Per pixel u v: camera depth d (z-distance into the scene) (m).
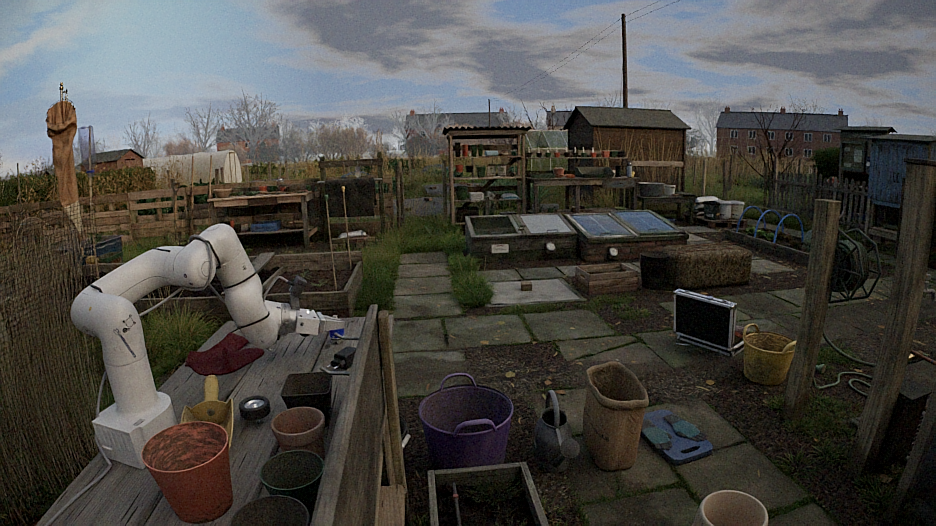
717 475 1.734
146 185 13.876
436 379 2.727
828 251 1.837
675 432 2.035
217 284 3.695
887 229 5.842
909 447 1.483
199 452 0.626
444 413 2.026
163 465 0.576
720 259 4.239
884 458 1.497
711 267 4.250
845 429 1.883
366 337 0.740
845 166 7.970
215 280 3.922
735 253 4.272
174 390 0.918
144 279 0.810
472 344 3.228
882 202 5.665
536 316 3.746
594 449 1.879
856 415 1.984
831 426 1.912
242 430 0.792
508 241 5.534
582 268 4.511
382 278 4.559
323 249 6.506
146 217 6.806
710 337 2.879
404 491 1.462
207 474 0.538
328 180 6.611
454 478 1.496
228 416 0.781
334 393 0.951
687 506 1.580
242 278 0.936
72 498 0.526
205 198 11.776
